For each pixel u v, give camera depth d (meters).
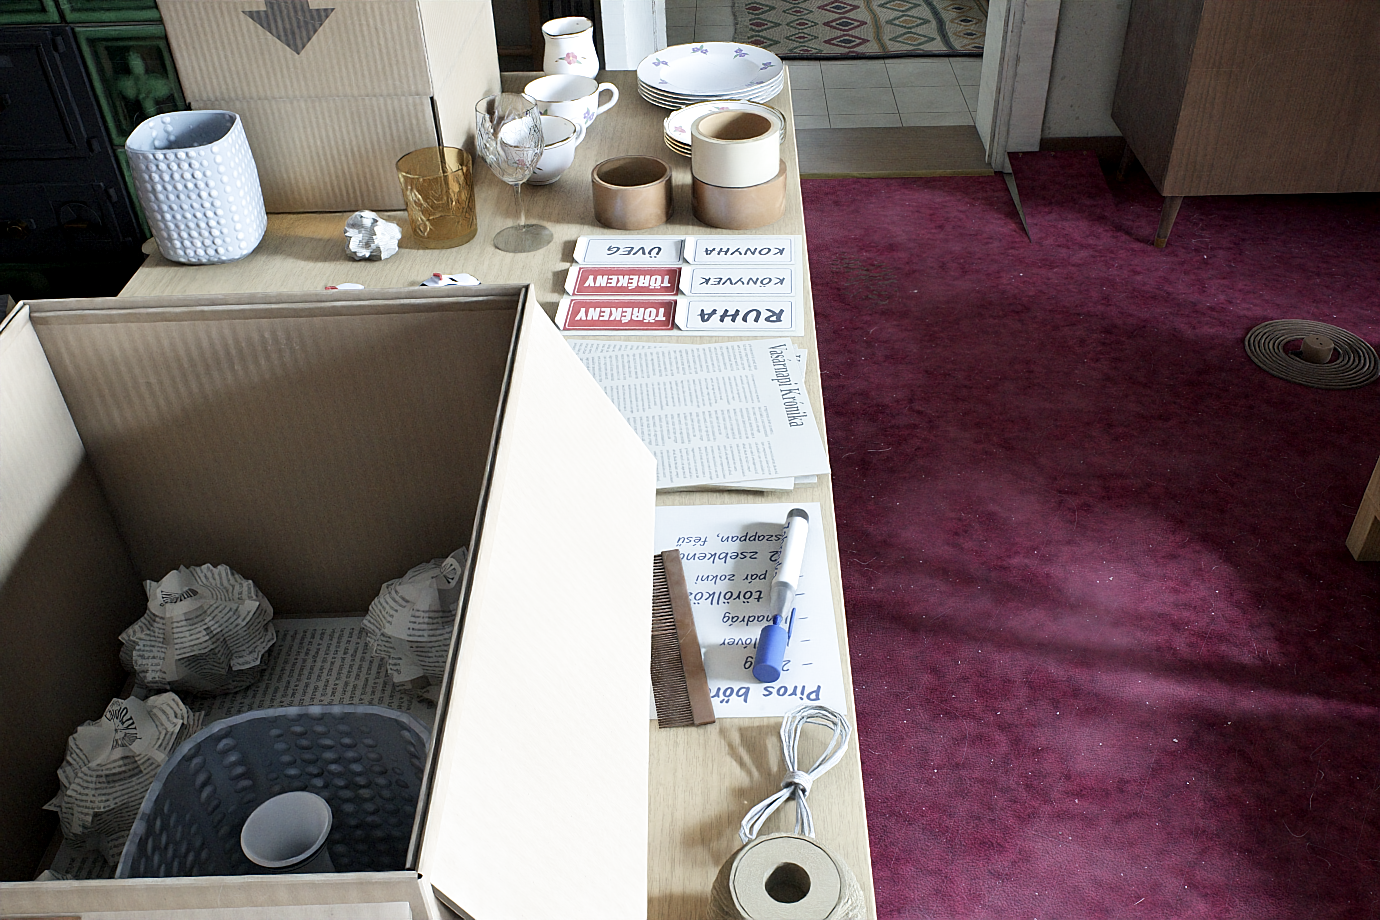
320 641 0.825
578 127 1.490
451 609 0.747
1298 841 1.557
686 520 0.926
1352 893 1.496
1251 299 2.608
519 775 0.477
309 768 0.594
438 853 0.412
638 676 0.616
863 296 2.674
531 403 0.636
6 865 0.669
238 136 1.241
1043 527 2.051
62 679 0.734
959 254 2.809
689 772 0.741
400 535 0.815
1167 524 2.046
